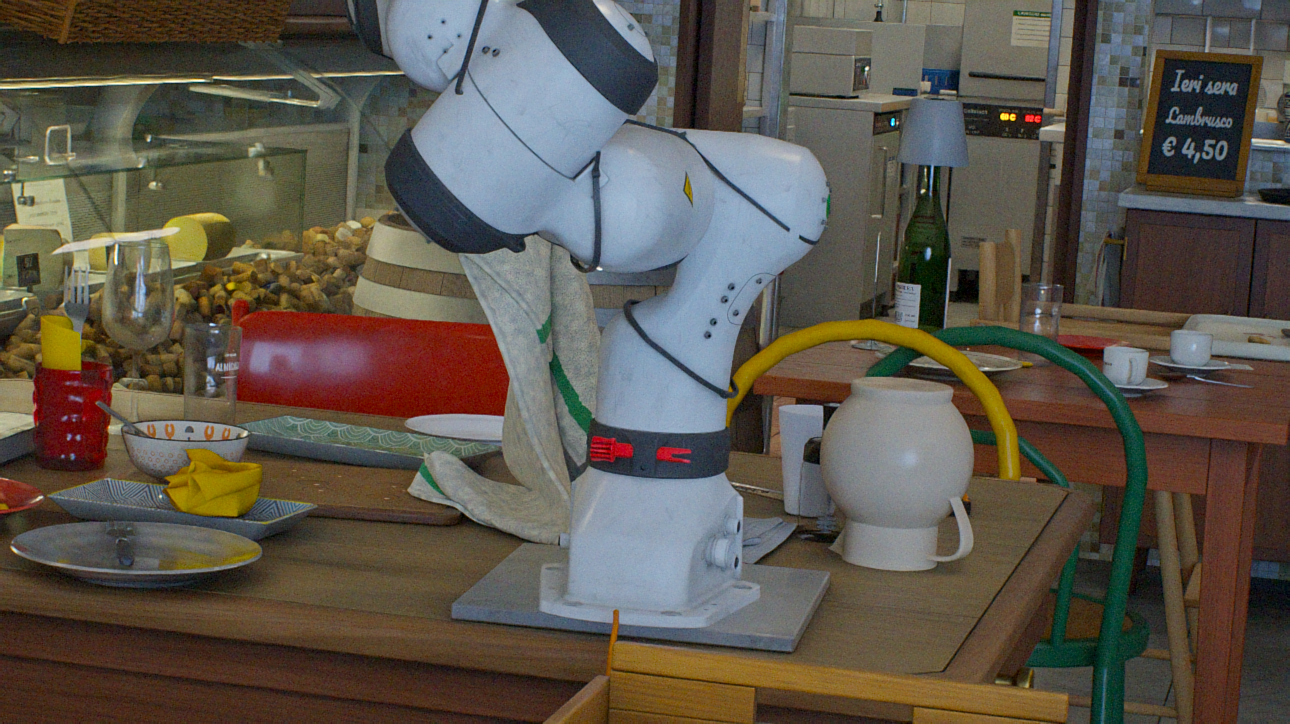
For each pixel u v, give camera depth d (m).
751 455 3.269
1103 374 4.002
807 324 11.315
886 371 3.733
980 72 12.430
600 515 2.339
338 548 2.592
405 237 4.178
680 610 2.311
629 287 4.097
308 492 2.797
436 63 2.106
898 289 4.451
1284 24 10.009
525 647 2.288
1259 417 3.853
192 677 2.394
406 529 2.701
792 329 11.248
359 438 3.133
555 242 2.406
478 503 2.736
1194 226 6.263
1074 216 6.780
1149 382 4.029
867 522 2.653
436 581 2.478
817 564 2.658
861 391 2.649
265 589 2.403
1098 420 3.858
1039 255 10.292
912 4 13.227
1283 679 5.720
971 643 2.367
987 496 3.089
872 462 2.617
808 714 2.265
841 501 2.656
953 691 1.777
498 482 2.848
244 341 3.786
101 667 2.429
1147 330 4.968
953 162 4.390
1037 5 12.400
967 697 1.775
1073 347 4.396
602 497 2.354
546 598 2.329
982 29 12.470
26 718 2.452
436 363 3.803
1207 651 3.905
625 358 2.373
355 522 2.720
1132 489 3.679
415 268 4.153
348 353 3.806
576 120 2.046
